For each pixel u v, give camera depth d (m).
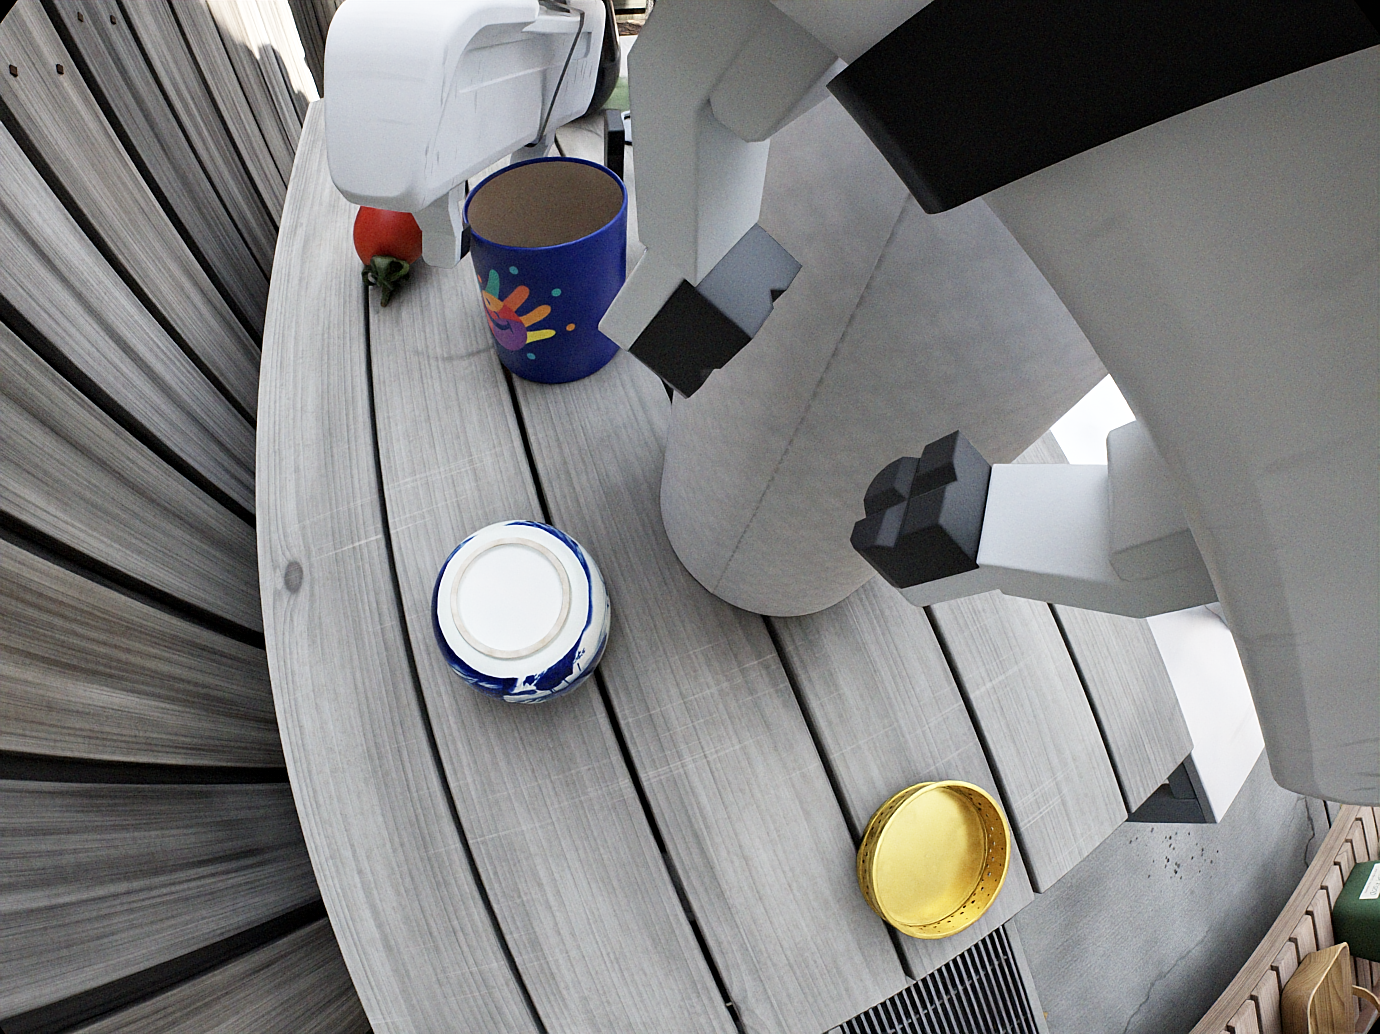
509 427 0.297
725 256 0.058
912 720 0.258
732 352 0.059
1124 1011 0.600
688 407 0.182
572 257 0.228
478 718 0.239
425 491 0.278
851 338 0.103
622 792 0.233
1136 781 0.251
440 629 0.209
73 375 0.201
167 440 0.291
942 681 0.267
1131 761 0.255
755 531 0.194
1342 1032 0.313
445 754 0.230
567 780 0.233
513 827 0.221
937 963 0.208
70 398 0.192
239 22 0.398
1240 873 0.705
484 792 0.226
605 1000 0.193
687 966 0.203
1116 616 0.292
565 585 0.217
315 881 0.307
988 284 0.078
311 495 0.270
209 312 0.373
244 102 0.438
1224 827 0.747
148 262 0.275
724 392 0.150
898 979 0.205
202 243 0.358
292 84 0.612
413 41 0.112
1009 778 0.249
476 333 0.321
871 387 0.111
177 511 0.291
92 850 0.137
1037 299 0.076
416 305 0.327
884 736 0.254
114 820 0.158
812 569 0.205
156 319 0.297
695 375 0.064
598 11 0.212
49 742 0.136
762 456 0.156
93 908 0.122
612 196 0.256
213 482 0.349
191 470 0.324
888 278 0.087
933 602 0.076
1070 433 0.490
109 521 0.217
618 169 0.367
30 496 0.156
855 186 0.077
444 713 0.237
